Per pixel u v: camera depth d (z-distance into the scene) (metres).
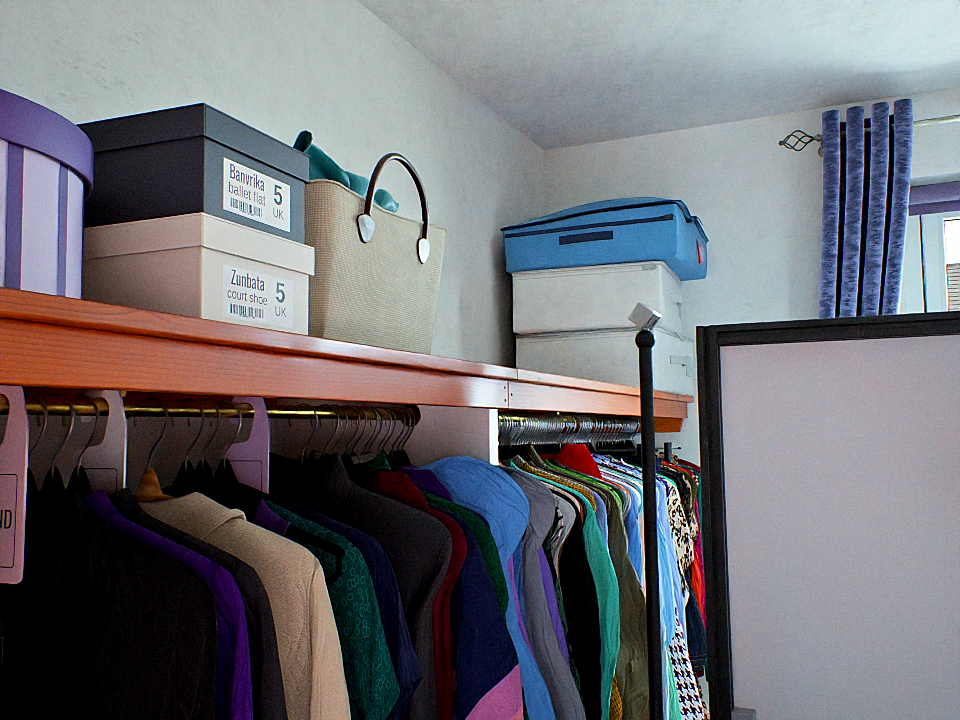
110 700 0.811
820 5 2.150
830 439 1.716
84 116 1.361
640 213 2.529
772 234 2.859
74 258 0.823
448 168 2.488
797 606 1.719
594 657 1.591
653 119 2.901
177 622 0.785
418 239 1.369
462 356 2.515
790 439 1.744
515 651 1.220
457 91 2.564
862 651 1.669
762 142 2.892
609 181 3.093
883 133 2.588
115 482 0.953
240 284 0.964
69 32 1.345
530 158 3.075
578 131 3.005
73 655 0.832
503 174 2.849
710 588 1.746
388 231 1.289
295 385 1.000
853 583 1.683
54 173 0.787
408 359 1.200
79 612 0.830
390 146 2.199
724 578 1.737
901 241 2.550
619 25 2.232
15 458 0.850
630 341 2.543
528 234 2.649
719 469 1.755
